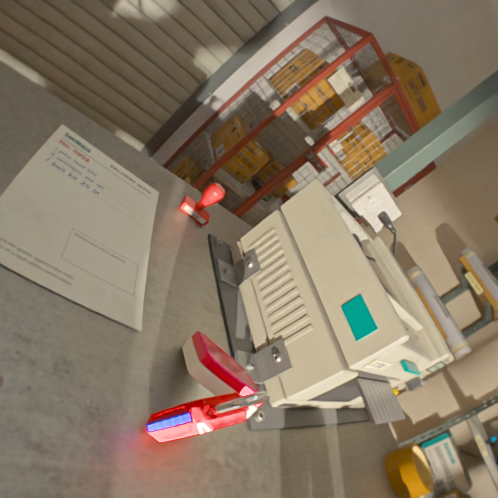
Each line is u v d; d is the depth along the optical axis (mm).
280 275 370
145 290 283
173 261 343
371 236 2606
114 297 247
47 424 146
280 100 1737
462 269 1662
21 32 1057
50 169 266
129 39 1253
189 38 1326
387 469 411
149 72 1398
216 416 179
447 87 1866
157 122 1612
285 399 303
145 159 428
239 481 222
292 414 329
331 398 346
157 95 1498
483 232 1981
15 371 150
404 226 2436
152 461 182
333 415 394
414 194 2481
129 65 1349
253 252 412
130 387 209
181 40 1324
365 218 615
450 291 1998
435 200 2332
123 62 1326
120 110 1510
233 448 243
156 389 225
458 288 1925
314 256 350
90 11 1105
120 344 225
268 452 269
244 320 375
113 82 1382
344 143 1767
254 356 341
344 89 1266
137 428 191
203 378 219
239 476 226
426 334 394
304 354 307
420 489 370
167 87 1481
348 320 291
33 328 175
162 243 347
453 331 1533
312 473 292
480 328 1729
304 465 292
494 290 1459
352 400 398
